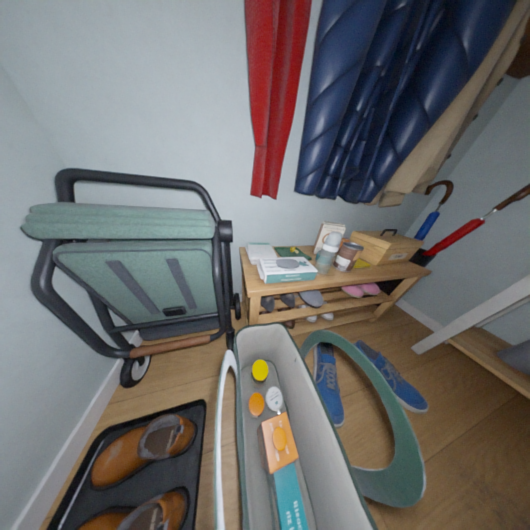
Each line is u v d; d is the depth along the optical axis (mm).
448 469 396
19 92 302
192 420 433
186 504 304
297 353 358
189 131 402
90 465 351
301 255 614
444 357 693
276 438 286
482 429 475
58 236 246
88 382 405
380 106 403
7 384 263
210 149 436
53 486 310
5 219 273
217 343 654
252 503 326
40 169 329
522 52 433
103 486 319
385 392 165
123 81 327
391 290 891
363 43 268
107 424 413
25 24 264
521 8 328
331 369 523
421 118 371
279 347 497
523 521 338
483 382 607
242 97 389
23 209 297
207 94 370
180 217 297
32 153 317
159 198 477
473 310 523
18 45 273
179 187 328
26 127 310
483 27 277
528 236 556
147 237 285
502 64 381
